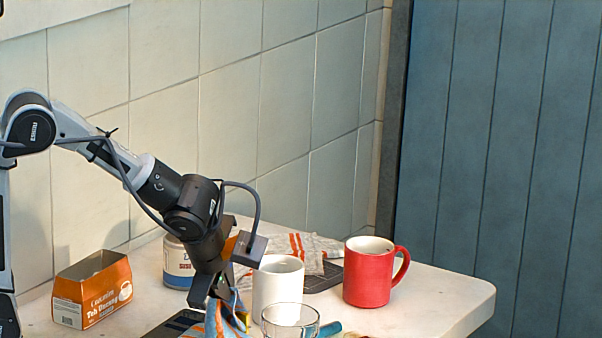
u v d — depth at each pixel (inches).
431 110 112.49
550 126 106.34
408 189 116.36
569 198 107.30
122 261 83.43
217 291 75.43
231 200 101.51
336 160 113.29
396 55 112.32
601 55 101.94
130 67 87.33
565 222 108.18
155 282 87.71
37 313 83.56
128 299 84.62
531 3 104.07
